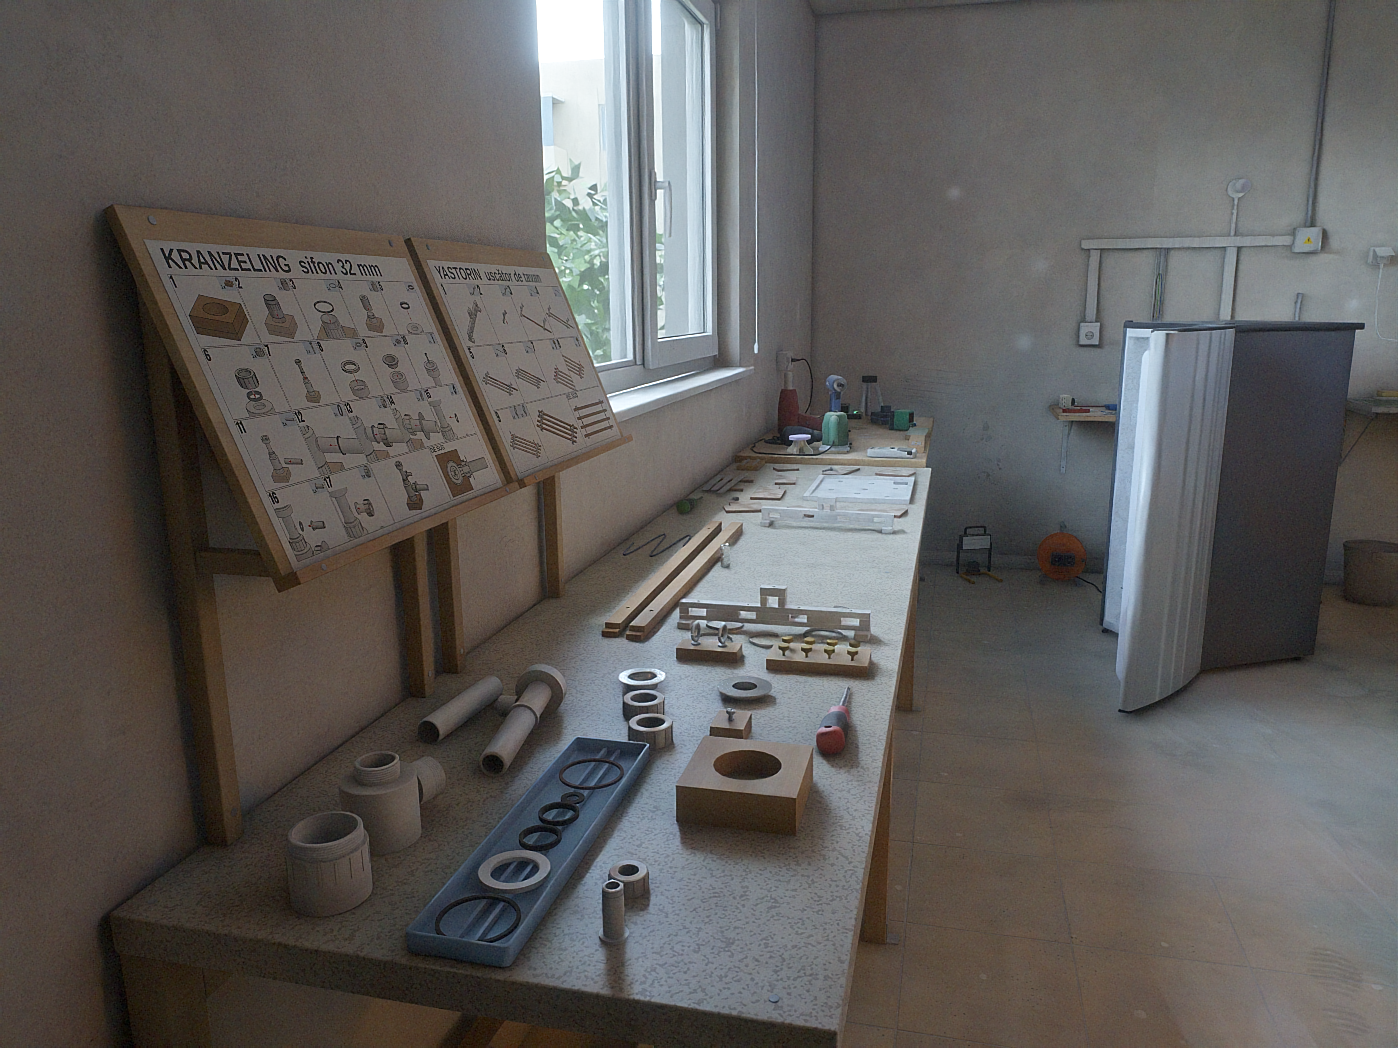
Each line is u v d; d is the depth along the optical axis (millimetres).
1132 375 3749
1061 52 4394
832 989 757
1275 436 3377
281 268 995
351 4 1156
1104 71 4370
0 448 754
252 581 1036
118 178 848
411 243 1264
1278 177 4299
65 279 802
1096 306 4580
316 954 813
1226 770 2809
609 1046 1462
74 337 813
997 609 4289
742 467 3086
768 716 1257
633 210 2458
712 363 3312
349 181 1168
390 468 1054
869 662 1422
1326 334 3349
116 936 862
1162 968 1982
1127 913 2161
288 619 1095
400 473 1068
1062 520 4818
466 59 1427
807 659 1410
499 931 826
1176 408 2968
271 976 830
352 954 804
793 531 2265
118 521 865
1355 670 3550
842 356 4900
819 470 3075
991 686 3437
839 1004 741
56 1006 824
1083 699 3318
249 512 850
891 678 1380
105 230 838
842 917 846
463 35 1415
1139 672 3111
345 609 1199
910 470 3060
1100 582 4683
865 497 2581
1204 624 3425
